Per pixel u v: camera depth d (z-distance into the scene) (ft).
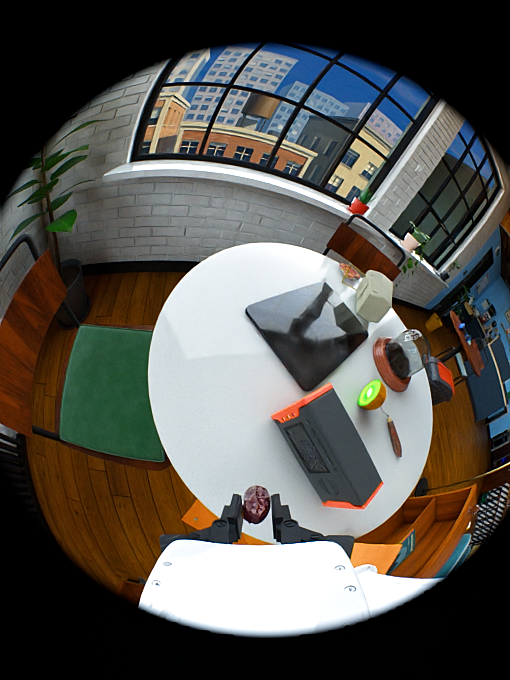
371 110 1.322
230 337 1.006
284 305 1.228
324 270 1.715
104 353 1.435
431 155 1.773
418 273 6.187
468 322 10.594
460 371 4.696
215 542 0.229
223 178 2.130
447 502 1.610
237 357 0.963
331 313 1.366
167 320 0.920
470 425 6.402
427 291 7.535
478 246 4.567
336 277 1.735
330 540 0.241
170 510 1.888
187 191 2.669
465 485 3.905
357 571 0.367
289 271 1.492
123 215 2.536
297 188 2.740
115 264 3.369
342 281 1.709
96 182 1.618
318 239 4.352
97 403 1.202
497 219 2.627
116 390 1.348
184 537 0.241
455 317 4.218
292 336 1.121
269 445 0.791
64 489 1.068
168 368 0.806
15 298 0.424
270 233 3.995
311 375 1.031
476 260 5.533
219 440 0.732
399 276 6.157
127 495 1.722
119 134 1.028
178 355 0.855
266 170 2.830
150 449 1.236
